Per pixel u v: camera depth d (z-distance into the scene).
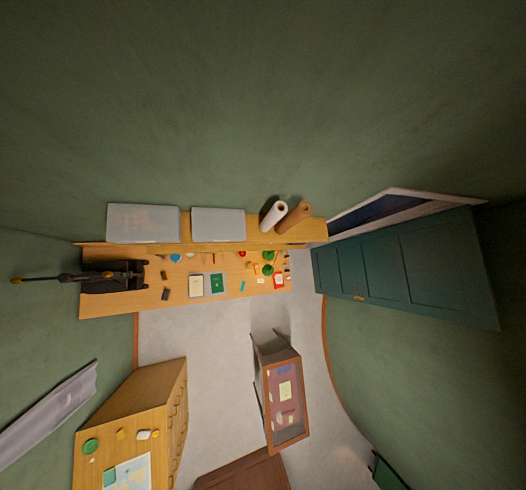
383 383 1.744
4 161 0.410
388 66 0.276
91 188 0.555
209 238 0.760
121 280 1.168
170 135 0.375
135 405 1.342
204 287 1.505
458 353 1.218
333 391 2.739
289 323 2.665
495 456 1.023
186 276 1.472
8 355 0.814
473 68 0.290
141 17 0.203
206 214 0.772
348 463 2.635
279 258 1.804
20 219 0.751
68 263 1.154
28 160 0.413
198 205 0.758
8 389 0.808
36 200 0.602
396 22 0.226
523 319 1.000
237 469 2.011
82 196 0.601
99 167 0.459
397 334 1.644
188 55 0.242
